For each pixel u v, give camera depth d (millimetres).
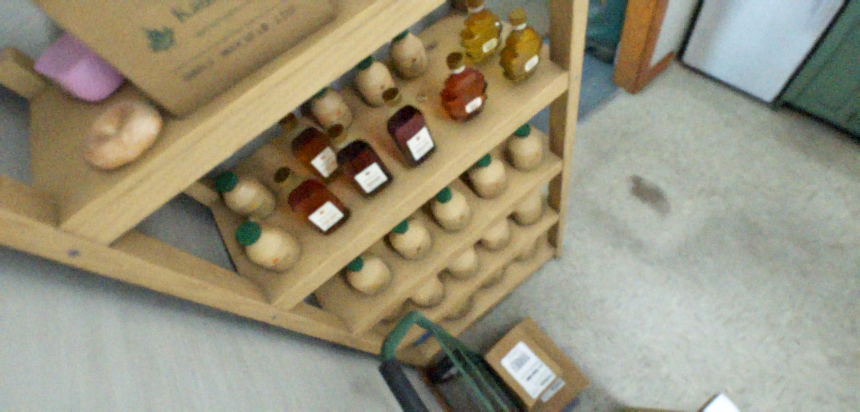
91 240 397
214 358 542
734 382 1355
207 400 474
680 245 1633
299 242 708
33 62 543
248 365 601
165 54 356
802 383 1302
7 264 370
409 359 1370
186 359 493
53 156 437
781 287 1460
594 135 2012
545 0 2613
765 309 1439
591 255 1712
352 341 960
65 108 487
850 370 1280
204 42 367
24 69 510
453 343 1056
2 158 459
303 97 439
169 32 345
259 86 400
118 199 387
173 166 399
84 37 314
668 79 2065
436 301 1261
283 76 409
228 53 386
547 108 2178
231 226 779
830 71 1503
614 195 1822
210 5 349
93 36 317
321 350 889
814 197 1585
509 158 1037
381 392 1031
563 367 1335
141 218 415
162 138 397
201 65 379
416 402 536
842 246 1471
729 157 1766
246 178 726
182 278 499
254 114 416
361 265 883
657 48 1904
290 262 680
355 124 831
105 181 386
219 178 698
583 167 1938
